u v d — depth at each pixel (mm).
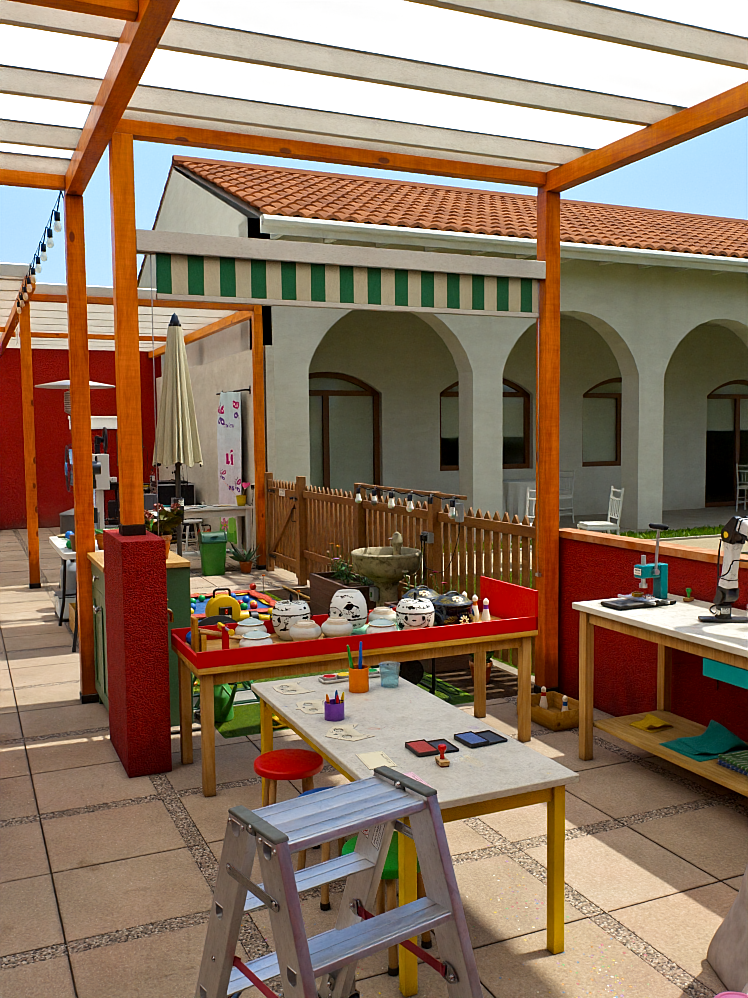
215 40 3564
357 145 4797
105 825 3729
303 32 3640
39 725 5027
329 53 3755
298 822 1954
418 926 1954
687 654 4542
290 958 1804
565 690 5489
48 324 12171
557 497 5411
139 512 4424
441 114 4597
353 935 1920
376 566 6790
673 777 4184
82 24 3364
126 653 4194
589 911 3026
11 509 15632
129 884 3238
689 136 4292
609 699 5113
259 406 10578
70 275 5244
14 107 4437
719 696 4359
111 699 4658
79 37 3665
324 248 4720
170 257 4440
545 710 4891
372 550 7253
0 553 12446
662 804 3882
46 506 15860
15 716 5193
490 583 5002
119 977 2683
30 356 9398
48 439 15802
